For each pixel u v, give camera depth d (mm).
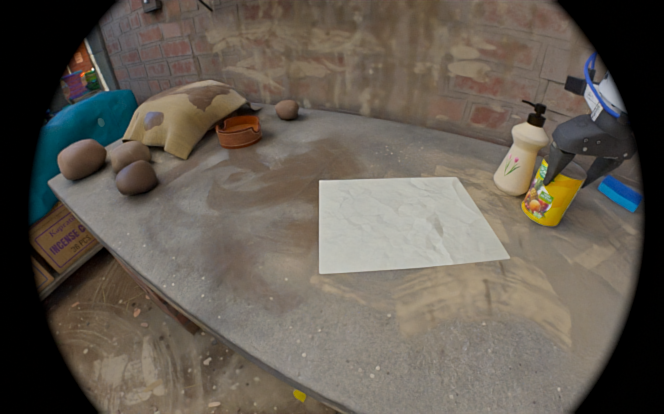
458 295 299
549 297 284
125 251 360
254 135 620
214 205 445
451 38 545
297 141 633
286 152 589
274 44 757
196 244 372
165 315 1075
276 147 612
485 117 622
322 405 818
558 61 455
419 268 333
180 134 580
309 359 248
